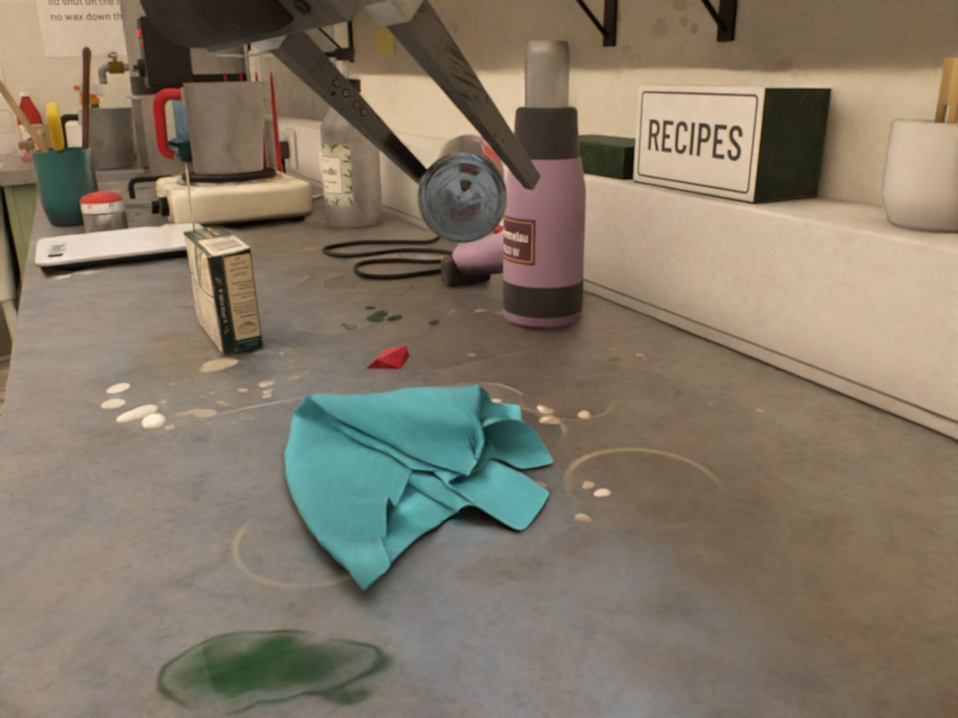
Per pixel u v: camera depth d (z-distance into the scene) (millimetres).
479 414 456
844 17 594
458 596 332
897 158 490
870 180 602
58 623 314
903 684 278
